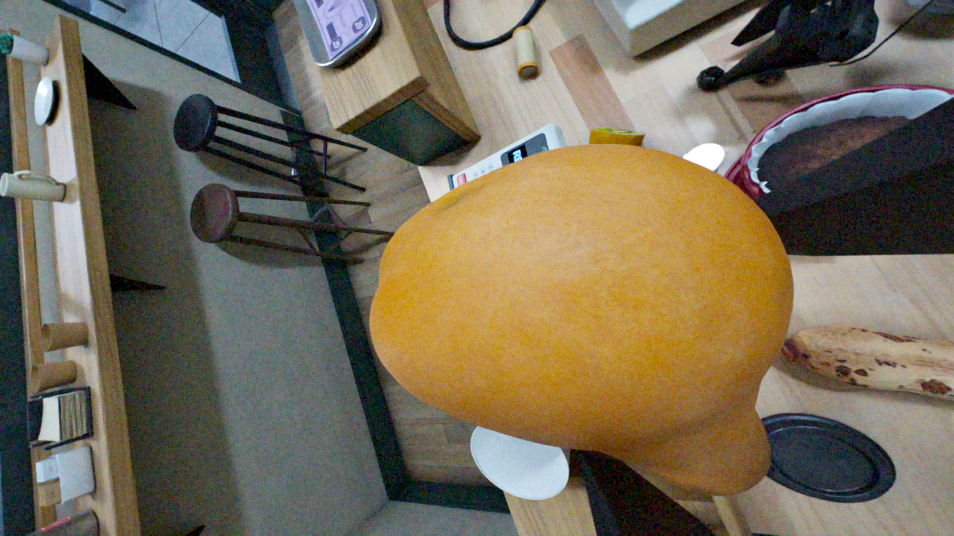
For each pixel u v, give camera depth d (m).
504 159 0.349
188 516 0.955
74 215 0.859
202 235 1.162
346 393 1.545
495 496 1.331
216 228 1.119
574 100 0.390
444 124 0.397
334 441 1.403
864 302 0.274
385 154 1.743
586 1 0.387
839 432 0.268
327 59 0.363
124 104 1.251
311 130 2.034
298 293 1.554
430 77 0.362
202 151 1.453
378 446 1.556
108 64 1.282
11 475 0.775
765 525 0.300
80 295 0.820
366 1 0.337
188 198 1.321
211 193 1.142
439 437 1.538
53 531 0.680
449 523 1.244
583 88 0.386
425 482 1.559
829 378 0.283
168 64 1.491
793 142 0.242
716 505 0.214
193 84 1.554
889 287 0.268
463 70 0.464
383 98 0.328
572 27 0.394
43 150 1.024
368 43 0.333
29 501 0.780
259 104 1.846
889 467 0.260
